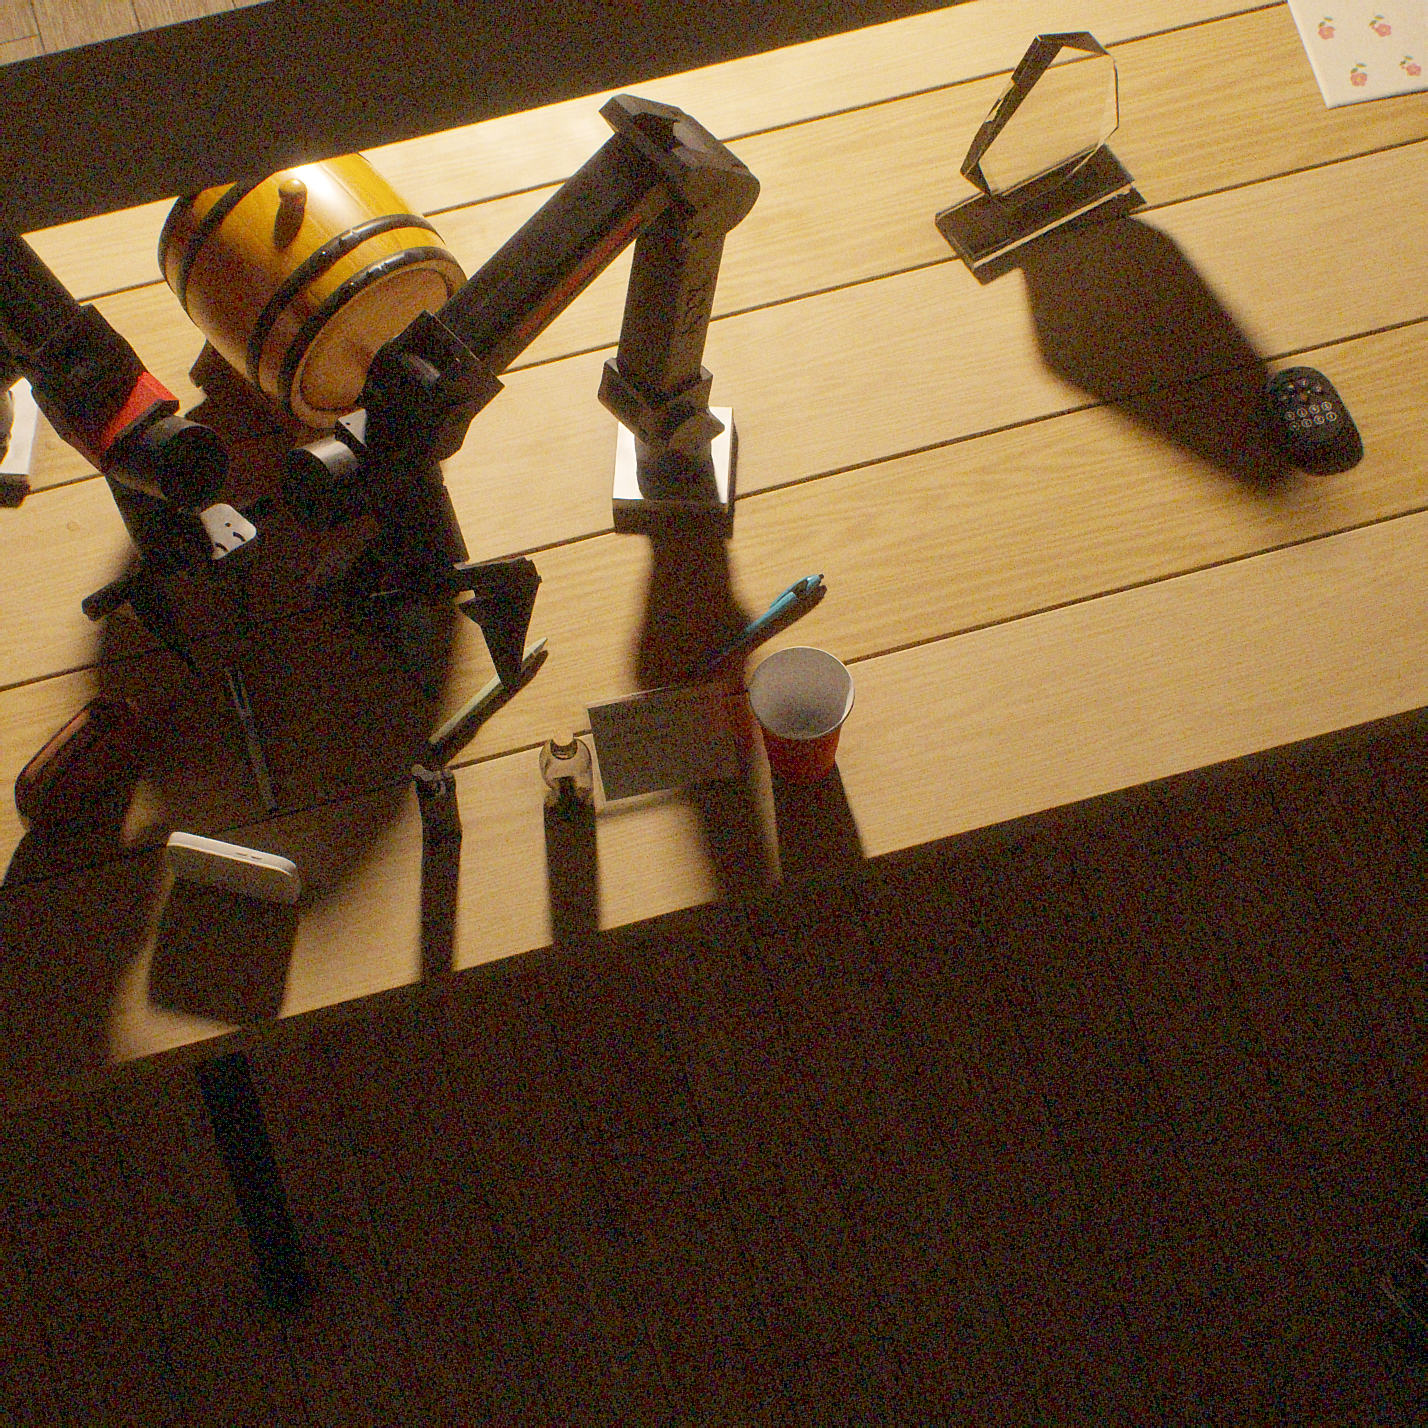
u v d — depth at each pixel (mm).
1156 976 3803
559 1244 3681
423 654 2938
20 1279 3668
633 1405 3609
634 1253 3676
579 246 2795
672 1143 3727
